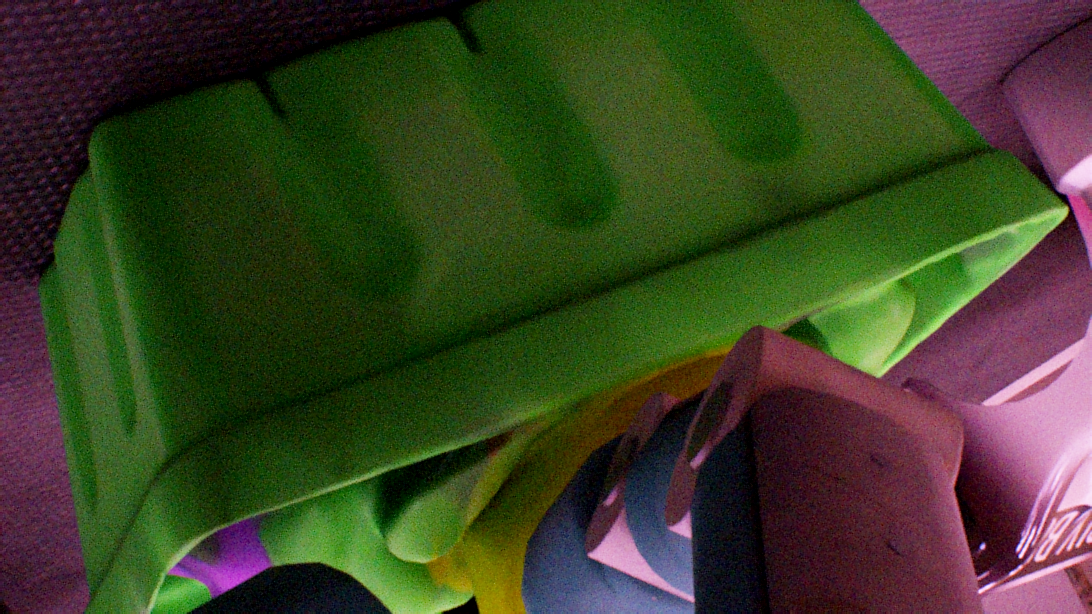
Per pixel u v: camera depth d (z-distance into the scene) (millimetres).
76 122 317
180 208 312
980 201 331
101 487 338
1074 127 486
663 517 243
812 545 194
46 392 408
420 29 331
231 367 303
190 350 304
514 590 307
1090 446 569
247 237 312
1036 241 347
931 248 327
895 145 335
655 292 316
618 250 320
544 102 330
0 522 464
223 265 309
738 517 206
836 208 327
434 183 320
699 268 319
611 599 267
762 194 328
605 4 338
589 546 262
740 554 201
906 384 588
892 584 191
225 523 293
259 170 317
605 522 260
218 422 300
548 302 315
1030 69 490
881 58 342
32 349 386
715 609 198
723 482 215
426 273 314
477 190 321
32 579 512
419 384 304
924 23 440
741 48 339
